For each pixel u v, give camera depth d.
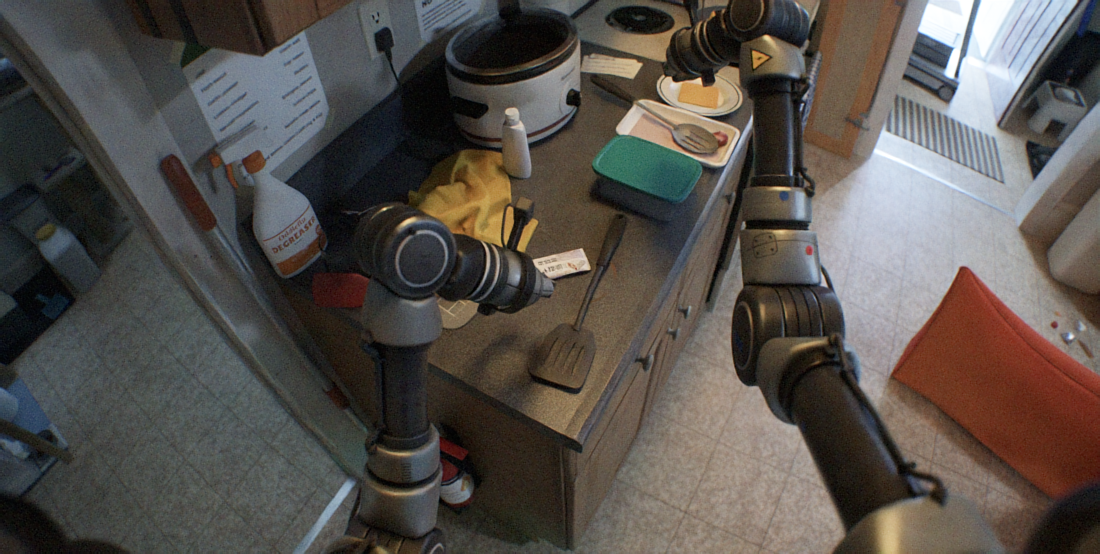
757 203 0.533
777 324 0.481
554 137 1.064
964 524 0.241
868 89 2.107
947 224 2.130
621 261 0.865
